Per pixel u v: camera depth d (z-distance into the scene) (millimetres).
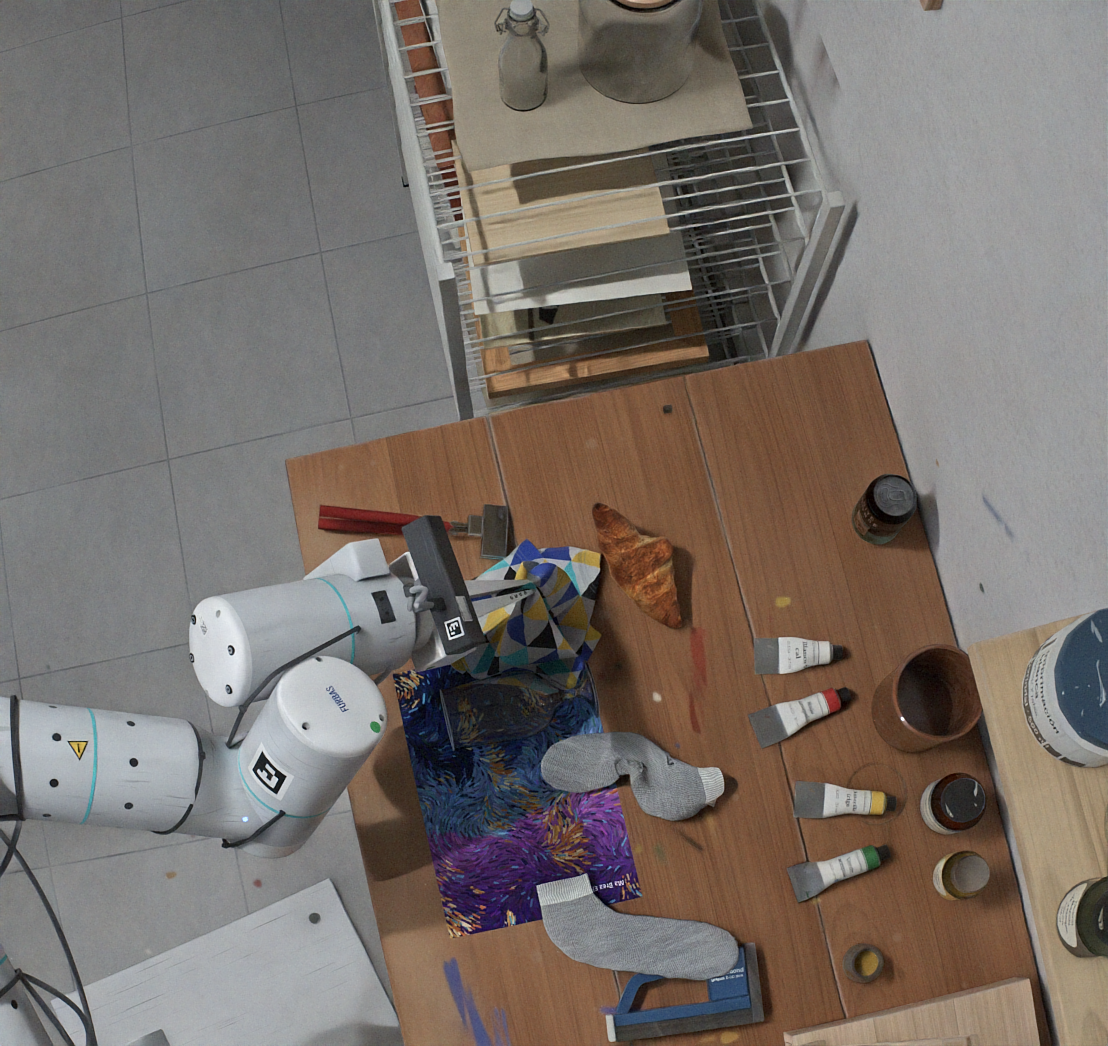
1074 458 1215
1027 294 1237
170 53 2759
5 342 2586
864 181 1611
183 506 2504
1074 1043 1021
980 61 1201
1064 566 1286
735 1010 1505
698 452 1694
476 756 1597
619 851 1571
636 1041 1515
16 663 2424
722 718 1612
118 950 2295
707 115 1689
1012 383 1321
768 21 1820
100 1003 2256
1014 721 1090
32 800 1181
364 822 1577
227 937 2293
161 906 2318
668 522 1671
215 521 2497
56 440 2535
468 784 1589
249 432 2541
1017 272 1247
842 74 1587
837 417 1707
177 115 2718
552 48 1714
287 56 2754
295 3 2791
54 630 2441
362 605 1324
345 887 2333
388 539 1663
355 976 2280
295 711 1218
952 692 1598
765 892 1560
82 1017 1201
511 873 1563
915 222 1479
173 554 2480
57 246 2640
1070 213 1108
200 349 2583
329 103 2723
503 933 1546
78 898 2317
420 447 1692
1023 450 1330
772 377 1720
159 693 2415
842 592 1651
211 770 1267
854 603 1648
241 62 2751
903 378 1643
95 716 1232
